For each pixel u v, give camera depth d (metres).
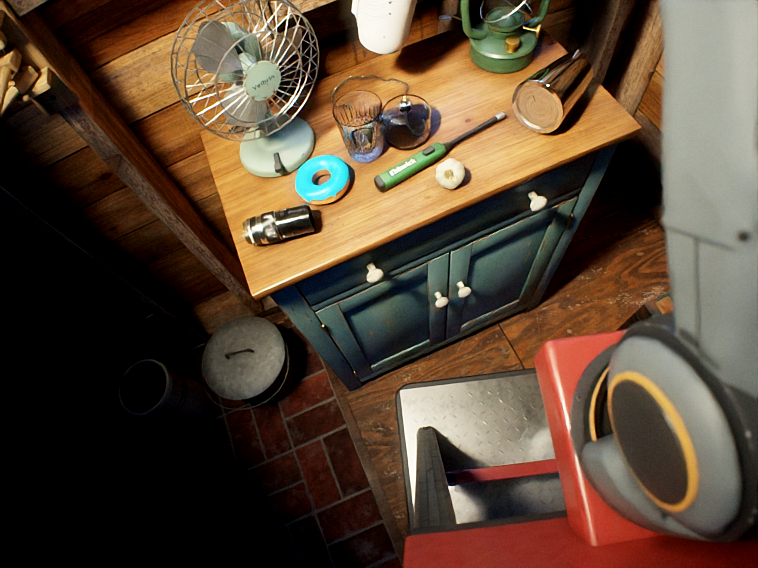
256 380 1.303
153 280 1.471
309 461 1.442
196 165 1.151
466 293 1.051
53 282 1.041
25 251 0.924
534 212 0.914
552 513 0.387
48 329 1.179
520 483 1.161
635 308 1.491
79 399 1.580
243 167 0.838
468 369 1.493
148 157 1.029
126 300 1.220
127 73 0.870
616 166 1.691
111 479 1.505
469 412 1.252
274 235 0.725
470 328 1.433
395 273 0.901
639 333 0.237
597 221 1.640
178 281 1.530
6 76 0.559
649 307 1.050
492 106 0.813
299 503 1.395
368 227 0.746
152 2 0.773
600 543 0.297
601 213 1.651
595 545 0.297
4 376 1.268
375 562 1.299
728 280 0.157
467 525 0.391
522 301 1.407
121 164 0.886
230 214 0.798
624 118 0.764
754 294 0.150
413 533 0.389
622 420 0.246
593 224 1.637
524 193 0.827
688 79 0.148
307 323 0.937
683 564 0.244
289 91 0.905
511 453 1.194
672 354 0.204
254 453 1.477
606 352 0.347
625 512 0.281
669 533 0.261
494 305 1.351
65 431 1.602
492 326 1.539
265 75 0.619
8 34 0.573
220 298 1.683
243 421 1.526
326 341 1.060
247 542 1.160
